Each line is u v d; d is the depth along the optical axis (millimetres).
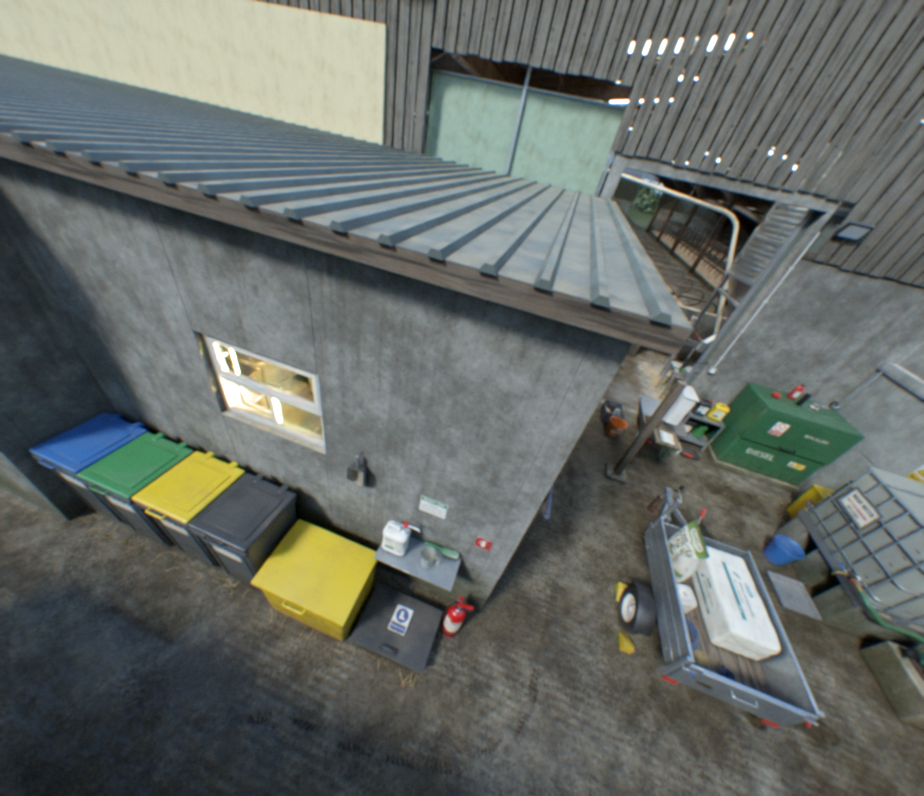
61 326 2490
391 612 2749
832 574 3636
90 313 2306
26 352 2360
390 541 2396
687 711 2684
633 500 4371
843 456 4618
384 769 2152
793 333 4634
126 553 2848
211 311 1926
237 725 2187
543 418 1625
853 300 4244
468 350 1544
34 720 2053
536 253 1494
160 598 2645
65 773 1921
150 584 2706
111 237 1846
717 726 2642
